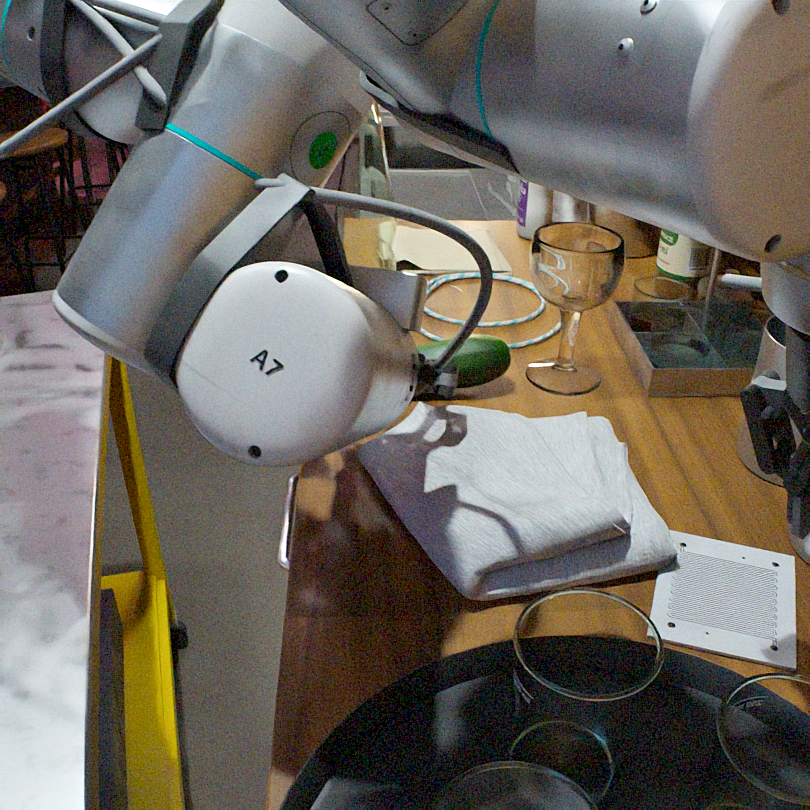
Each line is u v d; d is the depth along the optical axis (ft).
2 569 2.443
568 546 1.908
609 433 2.390
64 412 3.196
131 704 4.341
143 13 1.357
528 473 2.116
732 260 3.345
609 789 1.495
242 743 4.985
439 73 1.042
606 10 0.824
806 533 1.625
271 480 7.249
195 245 1.355
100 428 3.139
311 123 1.358
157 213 1.339
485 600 1.917
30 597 2.348
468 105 1.053
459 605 1.926
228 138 1.320
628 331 2.902
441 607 1.921
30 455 2.950
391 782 1.514
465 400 2.685
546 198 3.790
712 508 2.223
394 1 0.913
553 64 0.887
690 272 3.231
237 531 6.676
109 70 1.359
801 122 0.764
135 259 1.349
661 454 2.438
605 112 0.837
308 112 1.346
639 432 2.536
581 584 1.958
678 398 2.706
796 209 0.817
